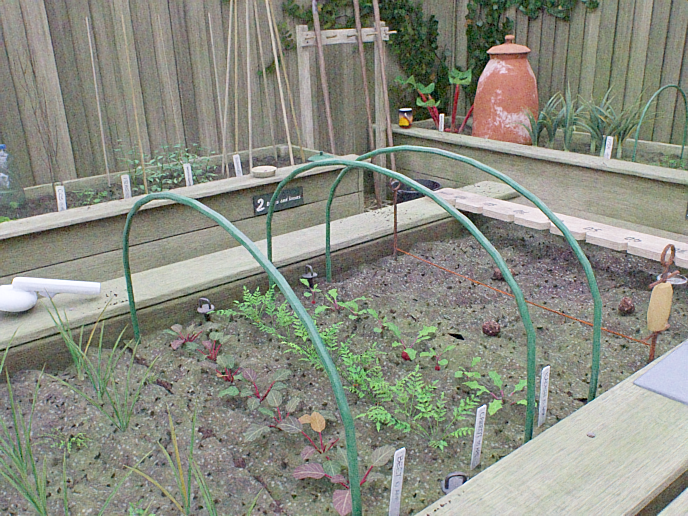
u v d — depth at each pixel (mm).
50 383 1106
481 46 4136
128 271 1167
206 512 796
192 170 2987
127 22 3027
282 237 1573
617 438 804
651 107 3393
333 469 860
